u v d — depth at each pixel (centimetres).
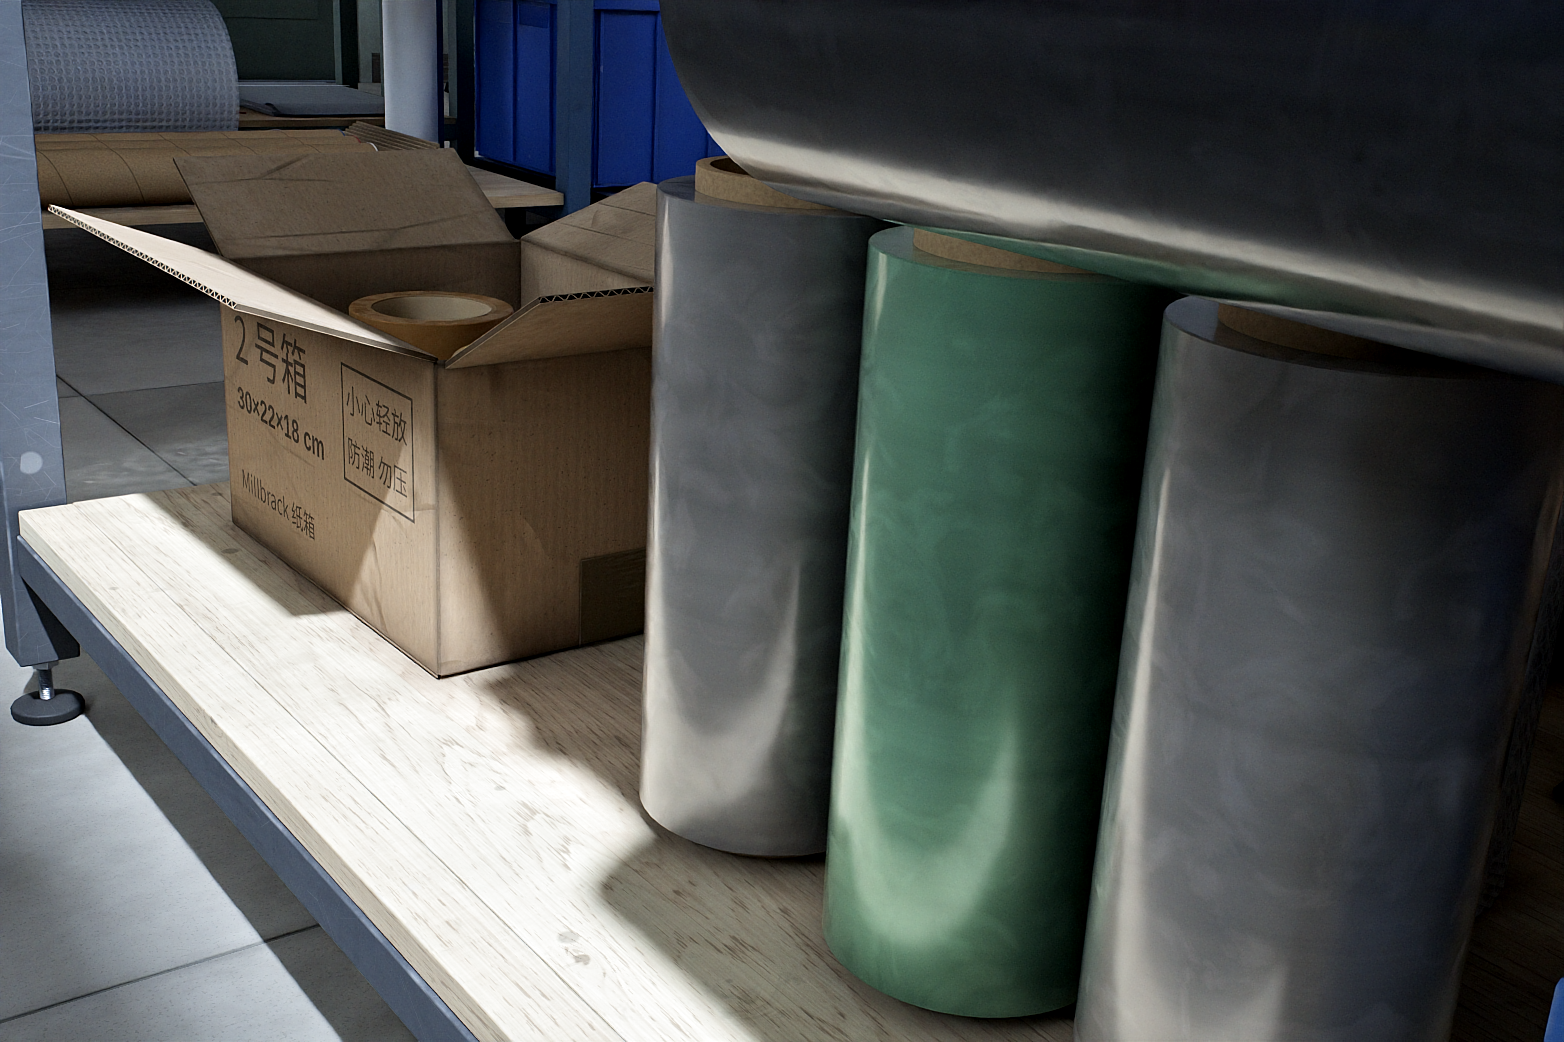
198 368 215.4
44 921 98.2
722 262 67.7
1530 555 48.6
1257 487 48.0
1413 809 49.7
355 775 82.7
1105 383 57.3
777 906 73.5
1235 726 50.1
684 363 70.2
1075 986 65.9
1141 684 53.0
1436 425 45.8
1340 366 46.2
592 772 84.2
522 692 92.5
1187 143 27.5
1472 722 49.5
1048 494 58.3
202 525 114.5
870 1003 67.2
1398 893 50.6
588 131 262.0
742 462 69.9
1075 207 31.0
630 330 89.9
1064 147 29.9
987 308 56.6
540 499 93.7
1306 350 47.9
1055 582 59.4
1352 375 45.8
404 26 281.0
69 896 100.7
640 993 67.0
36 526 112.7
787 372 68.4
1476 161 23.5
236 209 113.4
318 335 98.5
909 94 32.5
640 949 69.9
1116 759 55.1
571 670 95.6
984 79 30.6
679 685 74.6
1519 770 90.2
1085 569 59.5
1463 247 24.5
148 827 108.6
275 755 84.2
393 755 84.8
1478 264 24.5
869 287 61.0
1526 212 23.3
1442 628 47.9
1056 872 63.4
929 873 63.6
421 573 92.6
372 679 93.0
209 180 114.4
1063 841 63.1
